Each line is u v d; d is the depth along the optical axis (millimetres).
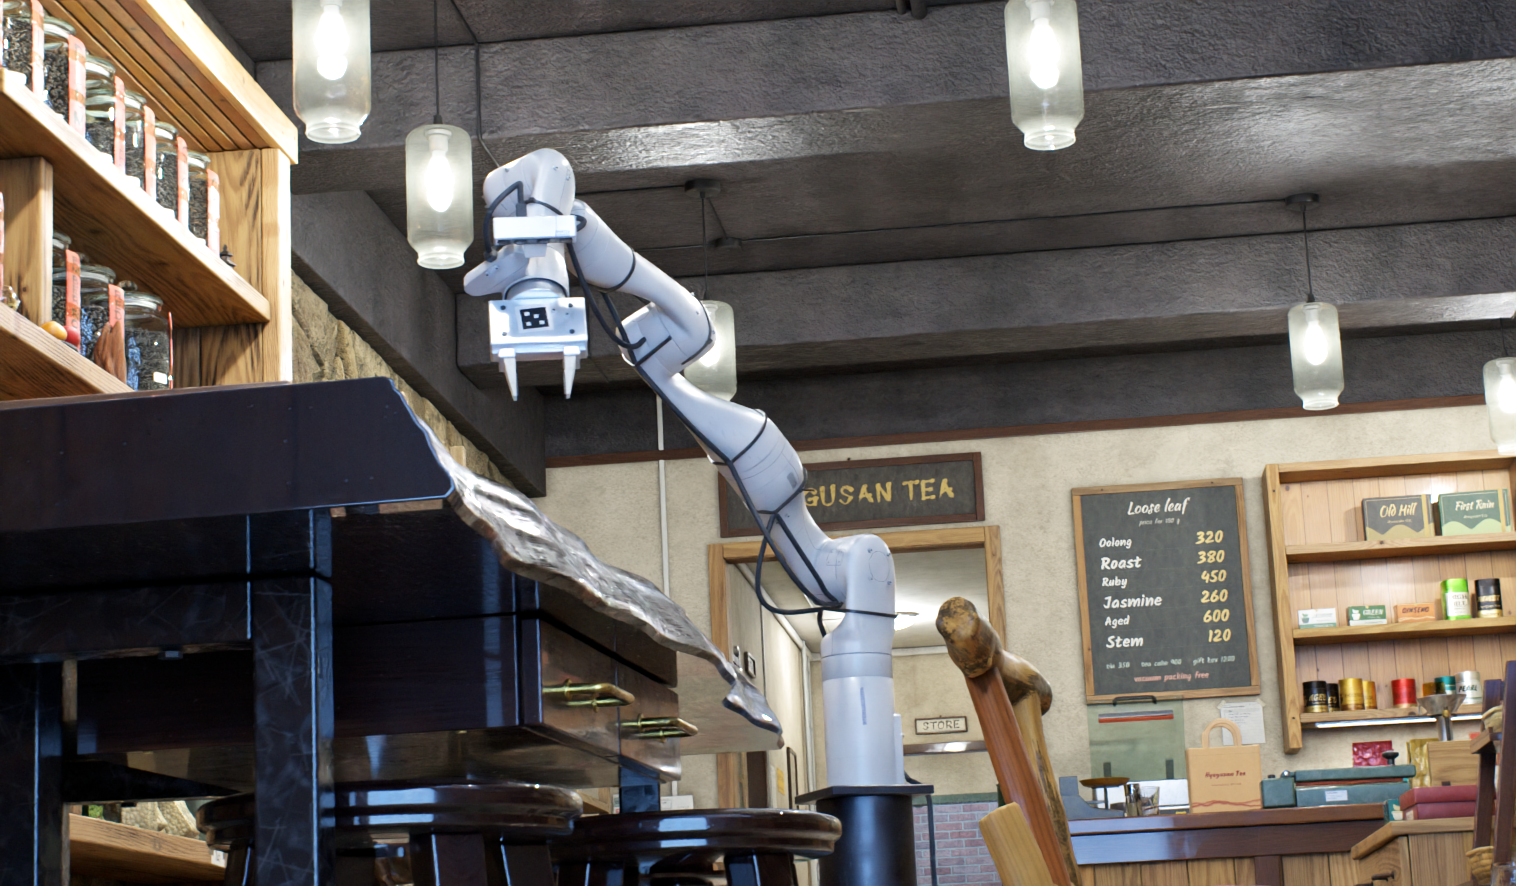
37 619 2057
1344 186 8376
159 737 2307
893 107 6700
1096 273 8864
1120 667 10125
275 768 2014
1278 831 7909
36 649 2053
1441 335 10255
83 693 2326
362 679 2288
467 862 2107
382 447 1807
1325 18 6618
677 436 10487
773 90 6729
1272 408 10258
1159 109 6806
